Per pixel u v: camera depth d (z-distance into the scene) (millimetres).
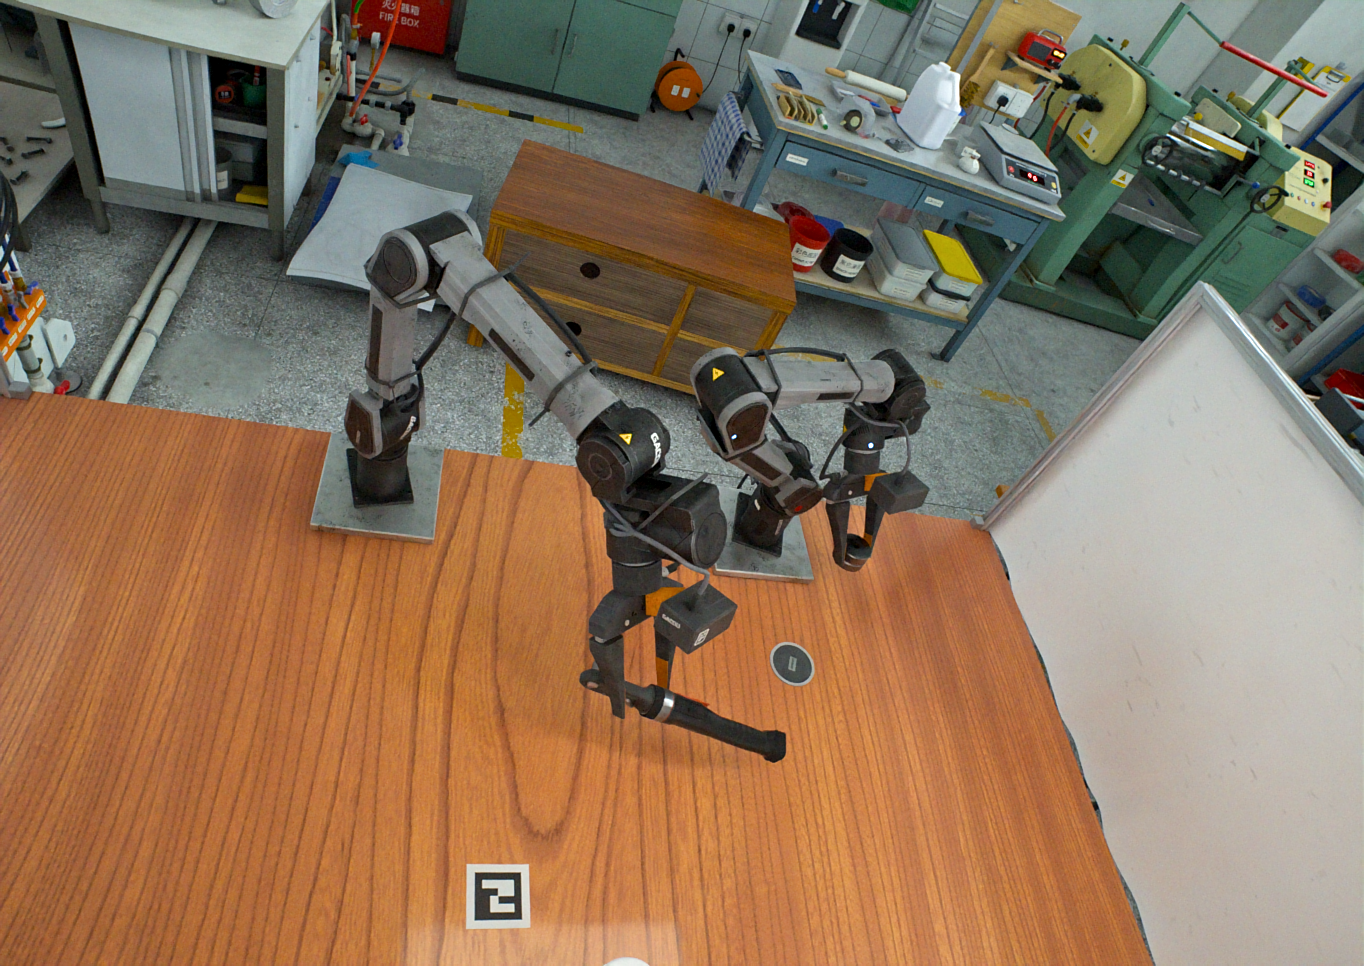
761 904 861
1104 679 1125
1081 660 1178
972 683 1178
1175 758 993
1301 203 3698
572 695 957
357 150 2770
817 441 2699
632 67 3612
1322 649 831
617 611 755
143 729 757
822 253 3120
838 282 3008
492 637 971
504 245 2171
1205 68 4309
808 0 3521
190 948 654
